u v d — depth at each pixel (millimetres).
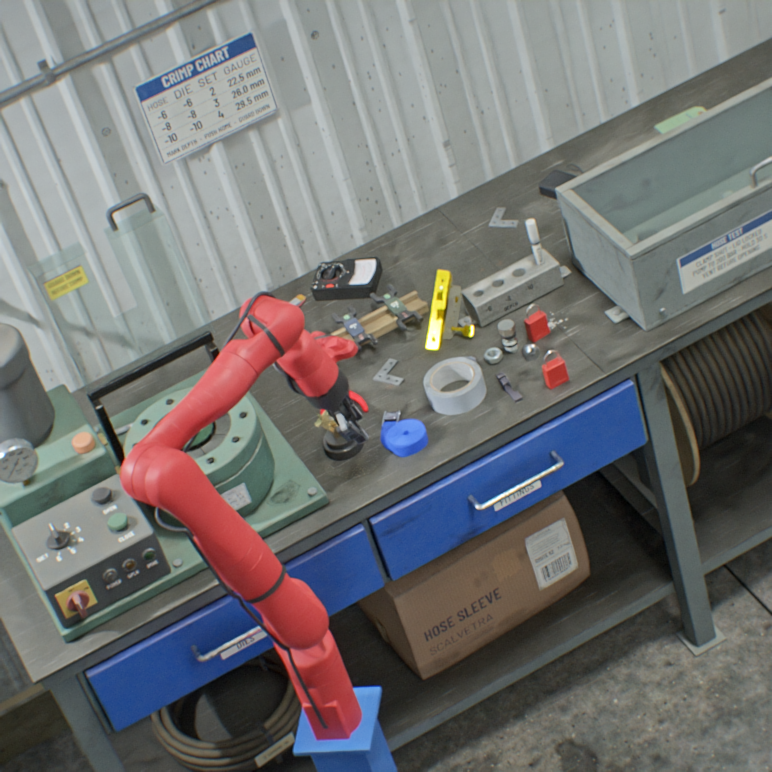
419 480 3811
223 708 4404
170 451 3154
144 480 3140
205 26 3965
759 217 3903
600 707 4395
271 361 3272
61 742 4690
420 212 4424
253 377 3249
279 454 3882
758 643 4420
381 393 3982
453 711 4273
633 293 3891
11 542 3919
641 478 4580
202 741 4234
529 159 4484
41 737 4691
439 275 4004
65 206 4032
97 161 3991
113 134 3998
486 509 3907
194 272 4248
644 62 4487
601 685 4438
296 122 4169
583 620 4345
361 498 3779
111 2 3852
